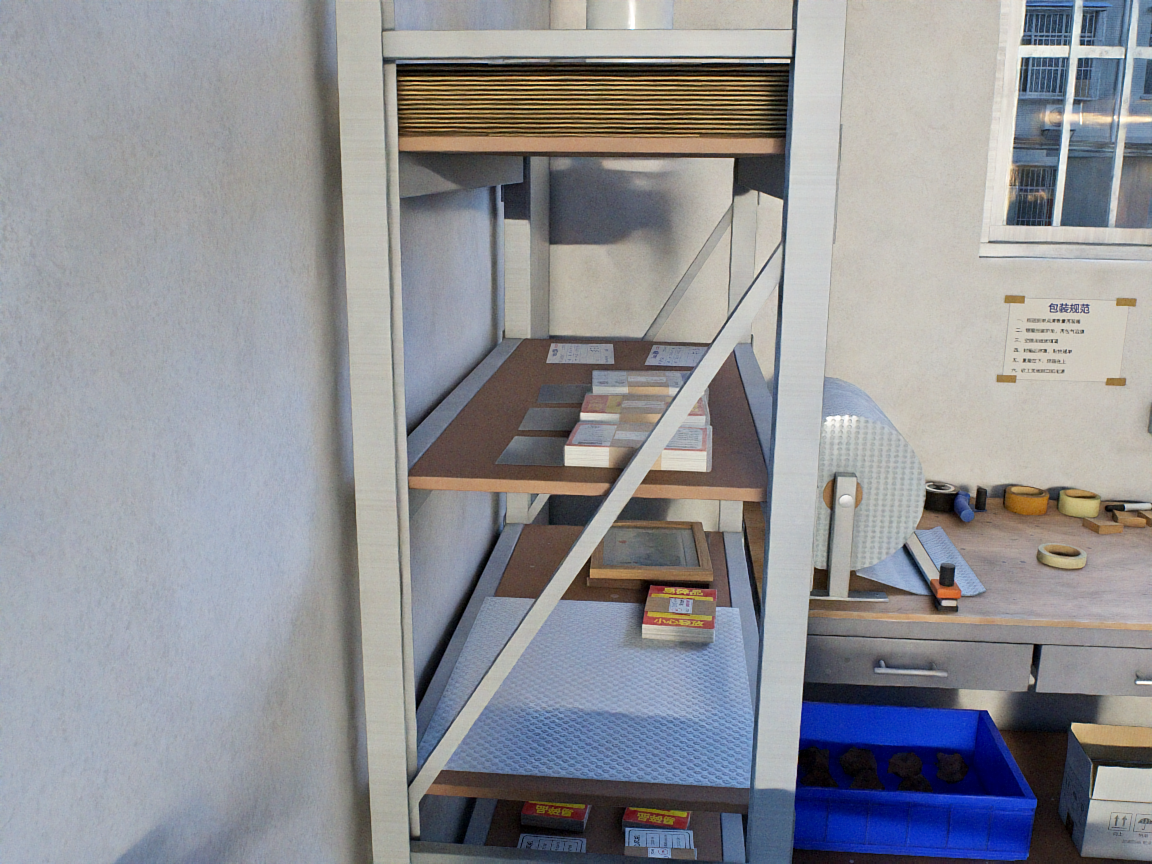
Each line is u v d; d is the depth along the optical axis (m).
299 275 0.940
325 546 1.036
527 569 1.826
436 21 1.429
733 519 2.017
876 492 2.141
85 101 0.587
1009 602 2.148
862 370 2.799
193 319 0.733
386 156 1.022
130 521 0.655
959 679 2.124
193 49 0.717
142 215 0.657
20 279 0.534
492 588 1.743
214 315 0.767
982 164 2.643
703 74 1.024
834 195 0.945
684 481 1.093
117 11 0.617
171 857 0.721
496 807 1.796
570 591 1.734
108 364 0.623
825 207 0.948
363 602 1.088
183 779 0.737
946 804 2.384
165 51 0.678
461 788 1.190
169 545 0.708
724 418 1.364
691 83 1.027
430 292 1.449
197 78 0.725
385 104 1.010
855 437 2.118
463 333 1.687
